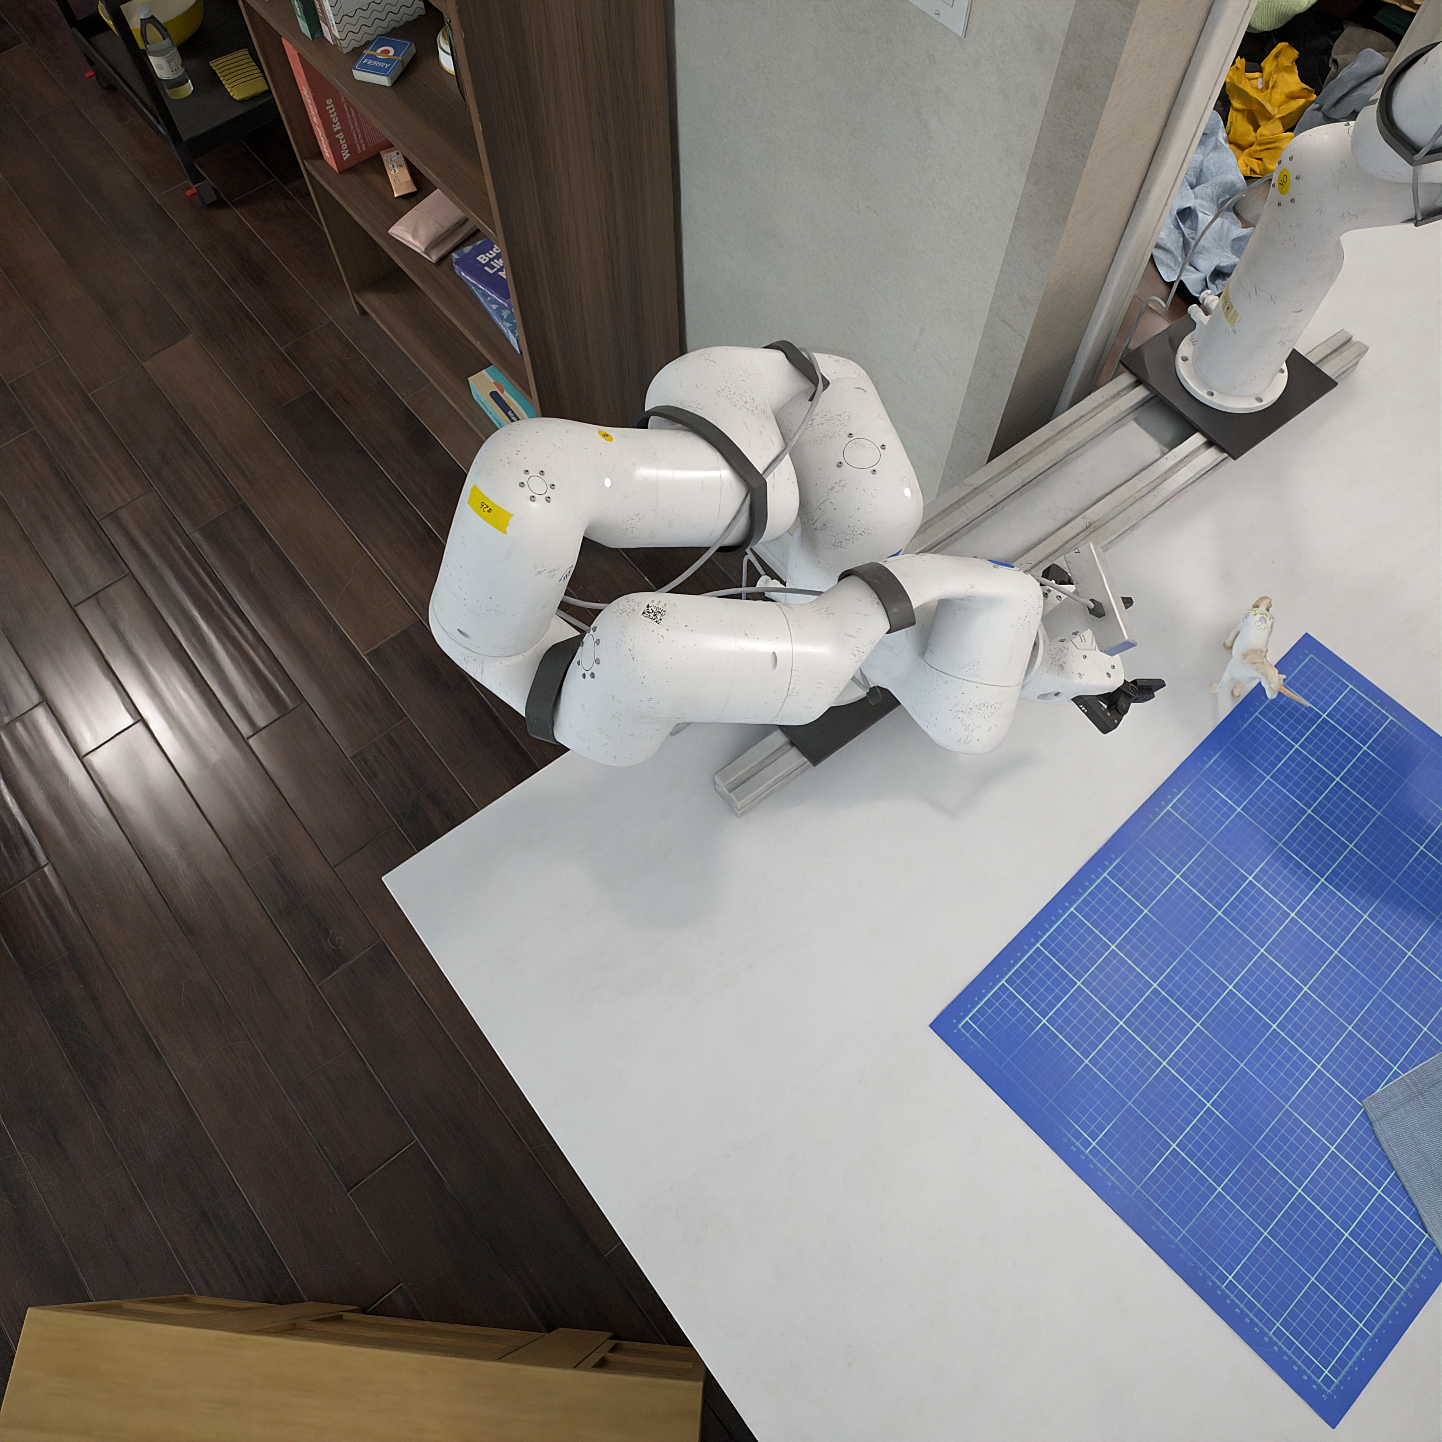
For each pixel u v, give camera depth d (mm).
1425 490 1279
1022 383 1338
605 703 736
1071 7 957
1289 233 1074
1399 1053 1016
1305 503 1273
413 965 1850
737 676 734
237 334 2430
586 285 1673
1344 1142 984
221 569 2177
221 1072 1781
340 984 1838
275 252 2532
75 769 2003
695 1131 999
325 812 1964
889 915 1079
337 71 1687
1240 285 1165
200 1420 1129
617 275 1700
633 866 1103
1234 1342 922
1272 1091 1004
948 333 1360
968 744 834
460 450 2288
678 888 1093
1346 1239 951
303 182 2627
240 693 2063
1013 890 1088
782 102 1349
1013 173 1125
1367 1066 1011
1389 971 1047
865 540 869
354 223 2260
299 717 2041
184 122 2518
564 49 1343
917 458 1578
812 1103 1008
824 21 1208
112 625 2127
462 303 1923
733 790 1092
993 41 1045
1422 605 1215
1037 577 878
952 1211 969
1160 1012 1035
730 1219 969
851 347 1546
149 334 2434
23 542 2210
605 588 2147
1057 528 1261
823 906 1084
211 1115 1753
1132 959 1056
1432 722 1157
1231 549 1248
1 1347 1616
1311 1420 897
